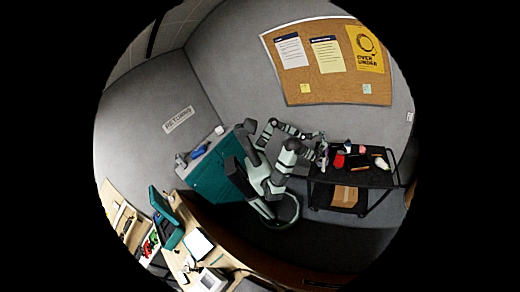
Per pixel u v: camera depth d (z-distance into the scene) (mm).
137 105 708
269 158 1773
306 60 618
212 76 1173
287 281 275
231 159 747
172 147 1161
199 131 1460
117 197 457
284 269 489
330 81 634
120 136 571
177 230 561
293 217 1063
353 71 463
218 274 281
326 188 1173
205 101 1474
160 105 963
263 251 990
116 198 439
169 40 585
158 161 1011
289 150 513
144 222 706
